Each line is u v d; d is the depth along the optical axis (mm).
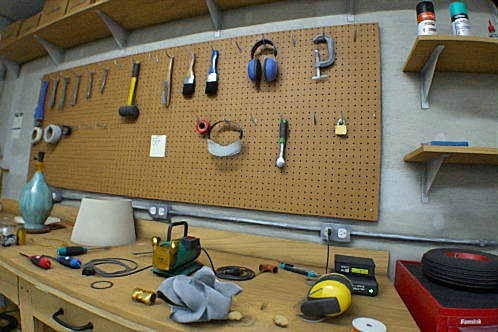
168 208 1231
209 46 1245
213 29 1278
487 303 494
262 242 1066
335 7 1077
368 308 618
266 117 1110
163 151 1274
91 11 1281
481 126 850
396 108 962
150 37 1419
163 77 1322
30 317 717
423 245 886
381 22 1006
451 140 885
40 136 1624
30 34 1472
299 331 501
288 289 733
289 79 1091
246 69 1164
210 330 484
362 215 946
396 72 972
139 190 1303
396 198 934
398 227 922
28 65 1873
